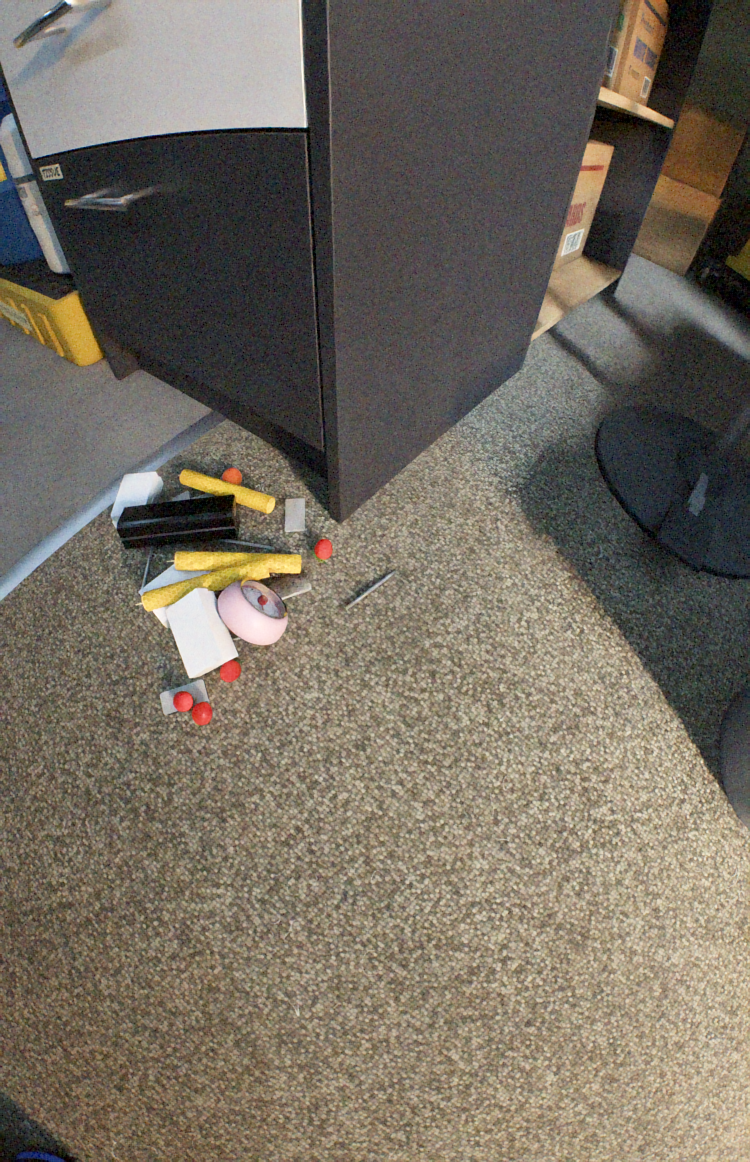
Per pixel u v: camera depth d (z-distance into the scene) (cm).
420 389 47.2
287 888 35.3
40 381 72.3
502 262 41.5
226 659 41.3
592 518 54.2
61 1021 27.6
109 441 62.0
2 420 67.2
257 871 36.0
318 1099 25.6
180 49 16.0
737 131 62.1
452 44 16.4
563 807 38.0
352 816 38.4
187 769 40.3
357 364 35.6
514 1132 22.9
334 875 35.9
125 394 67.7
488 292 43.9
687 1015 26.6
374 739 41.7
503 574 50.2
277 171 21.8
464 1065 26.9
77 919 32.8
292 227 25.1
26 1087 23.3
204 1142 22.7
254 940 33.0
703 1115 20.3
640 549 51.9
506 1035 28.1
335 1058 27.7
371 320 32.9
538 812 38.0
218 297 36.1
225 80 17.2
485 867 35.8
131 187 30.1
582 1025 27.8
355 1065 27.3
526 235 41.1
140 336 52.2
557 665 44.9
